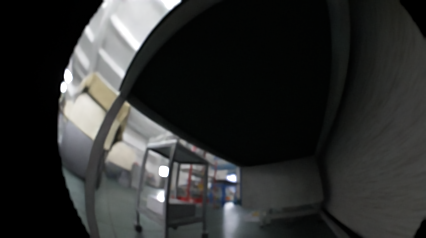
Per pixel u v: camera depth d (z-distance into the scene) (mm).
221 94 332
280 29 179
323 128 488
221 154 748
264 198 785
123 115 1033
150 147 642
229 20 161
